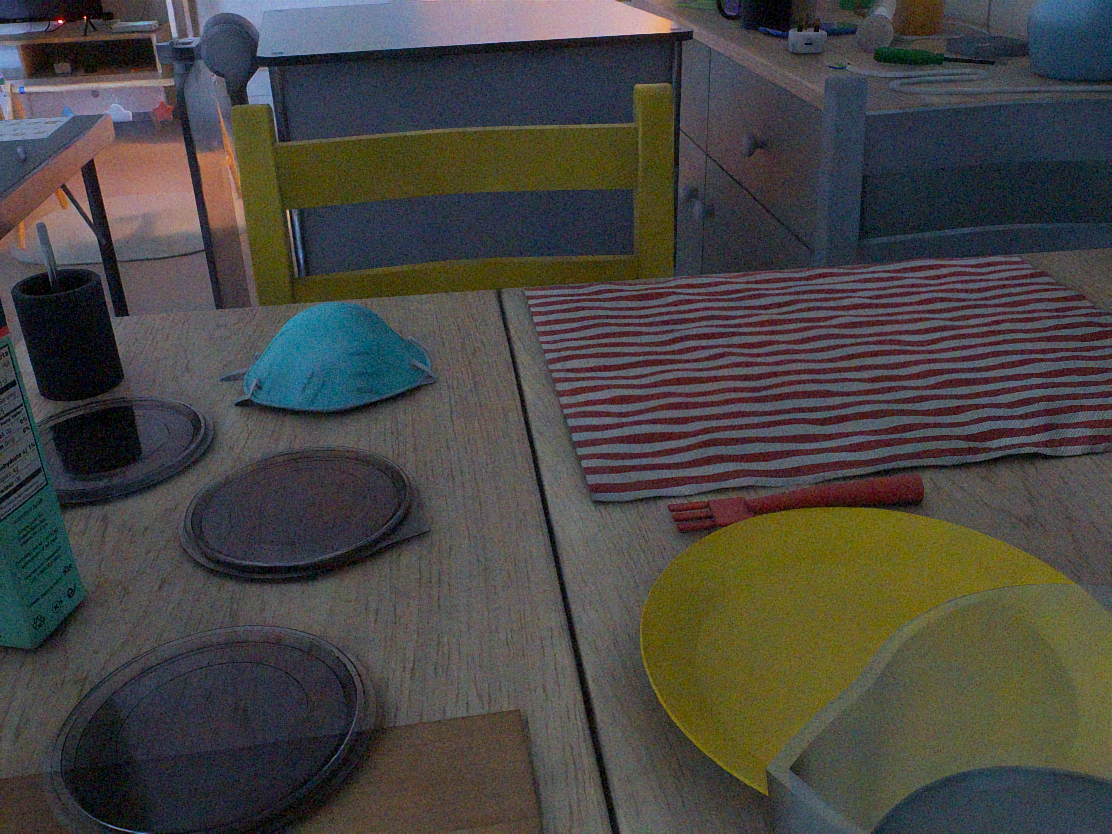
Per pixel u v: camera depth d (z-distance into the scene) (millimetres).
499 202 1129
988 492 524
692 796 357
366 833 342
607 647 427
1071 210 1185
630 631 435
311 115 1042
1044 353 663
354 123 1056
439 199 1112
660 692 377
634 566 476
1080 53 1162
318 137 1054
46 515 432
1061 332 690
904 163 949
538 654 424
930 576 456
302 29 1170
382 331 643
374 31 1136
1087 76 1174
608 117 1114
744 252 1546
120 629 445
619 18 1182
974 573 451
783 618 433
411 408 623
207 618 450
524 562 481
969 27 1594
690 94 1785
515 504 525
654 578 467
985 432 572
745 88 1474
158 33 4626
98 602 462
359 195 902
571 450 573
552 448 575
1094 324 699
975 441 567
